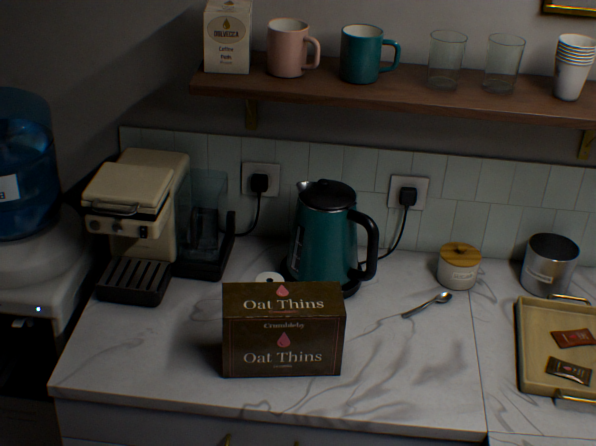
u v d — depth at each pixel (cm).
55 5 156.1
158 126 169.3
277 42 141.7
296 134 167.4
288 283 142.9
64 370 141.2
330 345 139.7
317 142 167.5
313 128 166.3
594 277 174.6
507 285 170.5
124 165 154.4
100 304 157.8
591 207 169.4
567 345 152.5
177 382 140.4
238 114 166.1
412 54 155.2
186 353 147.1
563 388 139.9
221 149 169.9
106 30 158.2
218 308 158.9
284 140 167.5
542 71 154.6
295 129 166.8
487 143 164.4
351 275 161.3
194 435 143.5
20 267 153.8
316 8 151.9
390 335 154.5
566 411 138.8
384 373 145.3
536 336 155.2
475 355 150.7
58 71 164.2
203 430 142.5
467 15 149.8
